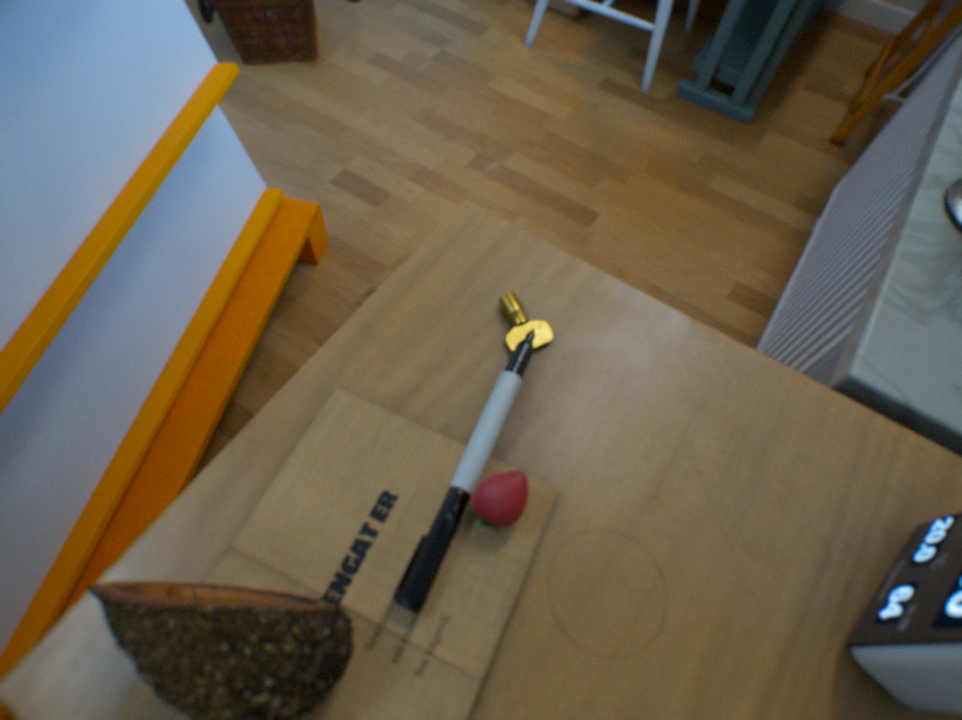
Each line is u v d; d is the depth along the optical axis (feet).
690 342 1.042
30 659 0.749
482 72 5.631
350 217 4.607
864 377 1.005
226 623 0.615
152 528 0.838
